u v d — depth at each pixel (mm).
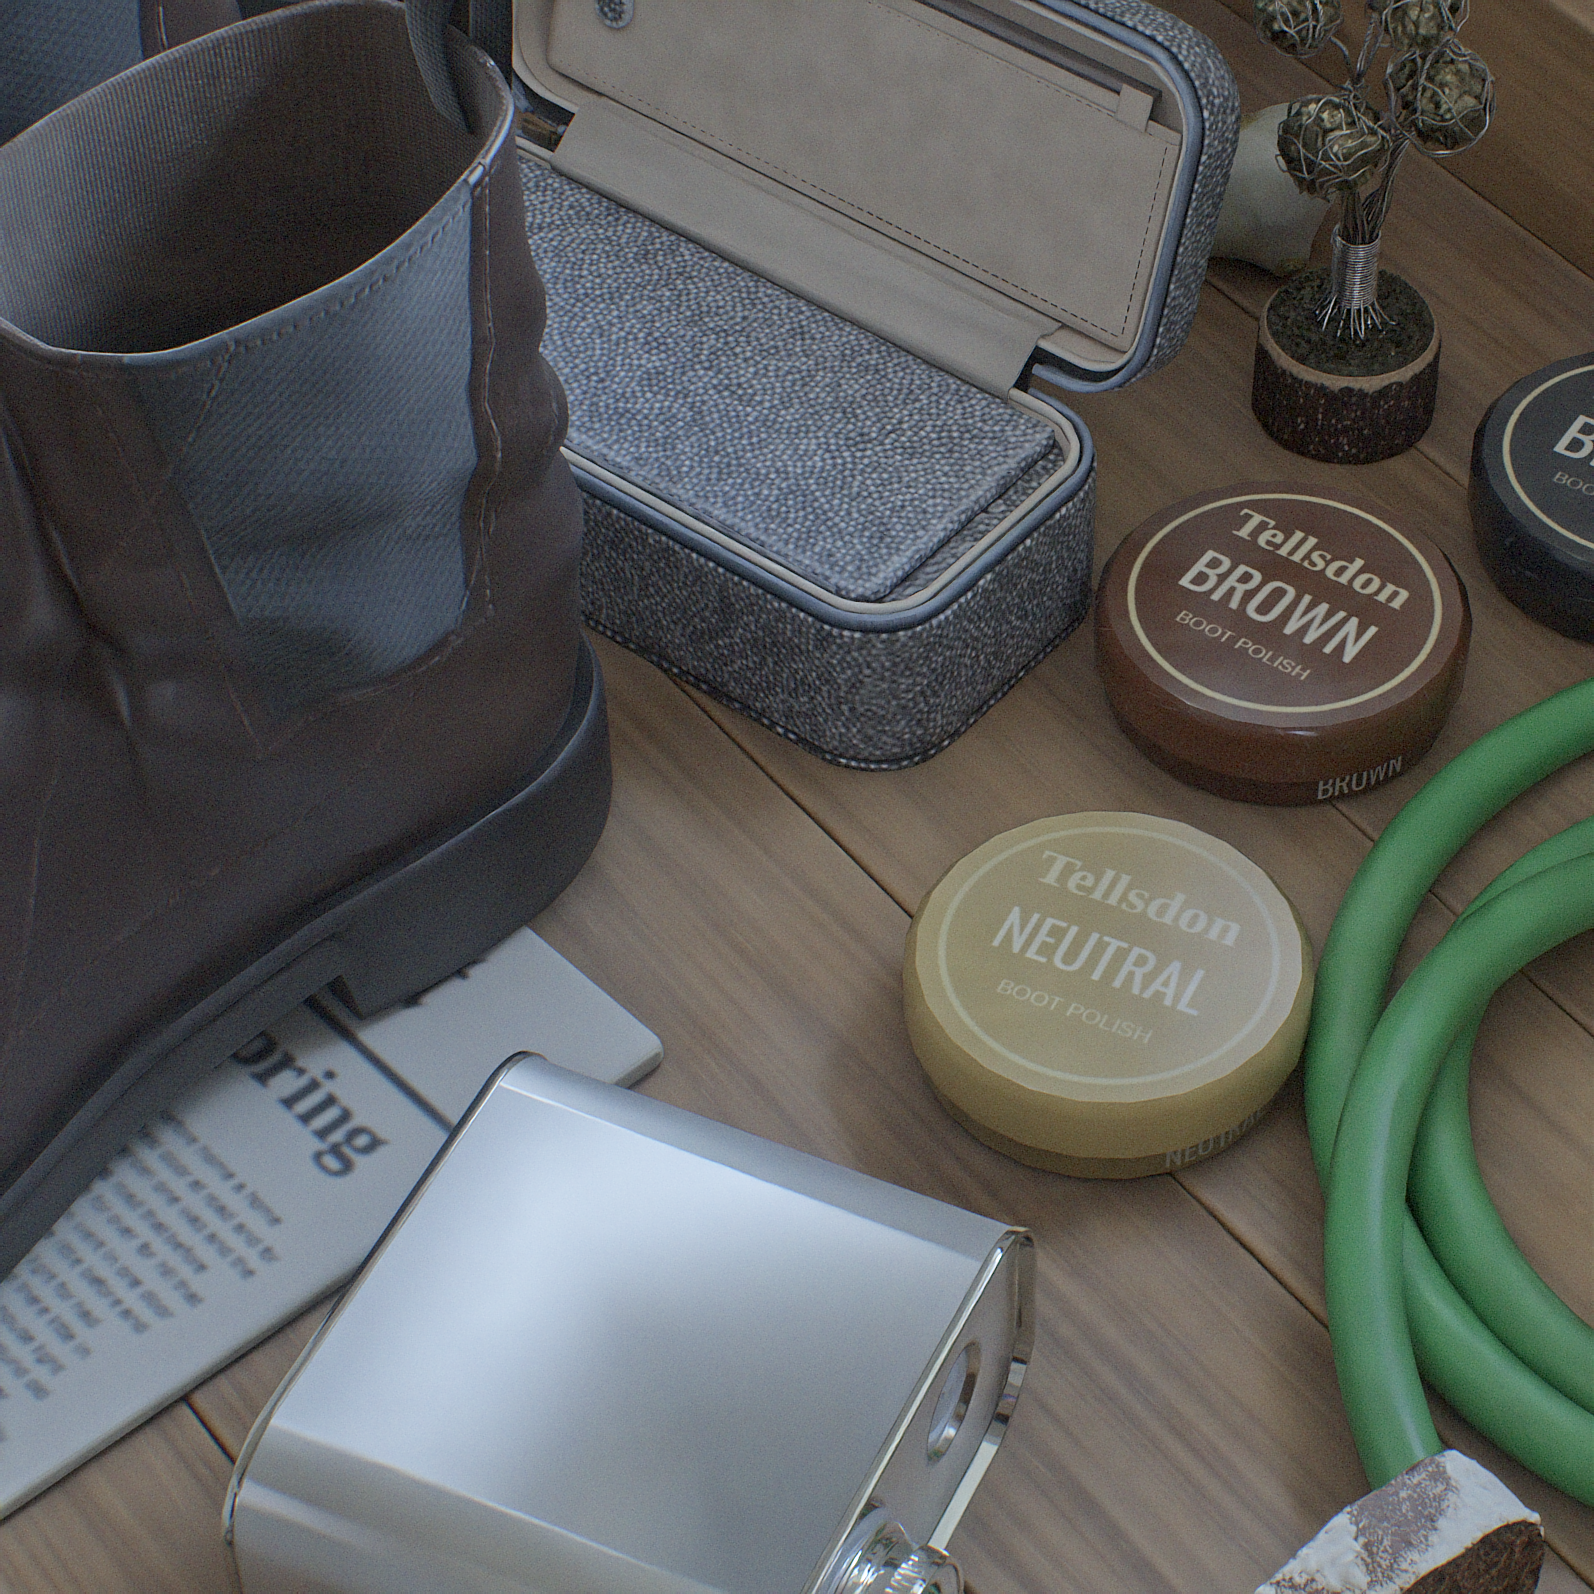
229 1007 783
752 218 928
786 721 879
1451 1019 799
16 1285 767
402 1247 711
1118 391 968
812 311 914
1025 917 816
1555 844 851
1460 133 902
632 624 894
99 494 697
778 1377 695
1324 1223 769
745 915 848
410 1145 795
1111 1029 797
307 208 769
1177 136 871
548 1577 668
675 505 869
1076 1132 787
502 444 748
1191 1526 748
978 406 894
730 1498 678
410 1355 695
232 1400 758
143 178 742
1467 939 811
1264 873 828
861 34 908
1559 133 987
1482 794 863
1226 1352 775
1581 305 997
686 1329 701
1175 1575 740
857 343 907
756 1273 710
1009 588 873
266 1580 689
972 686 880
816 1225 718
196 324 773
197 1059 782
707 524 867
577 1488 678
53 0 763
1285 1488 754
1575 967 847
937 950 810
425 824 797
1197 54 859
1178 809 874
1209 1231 795
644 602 886
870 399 894
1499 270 1005
